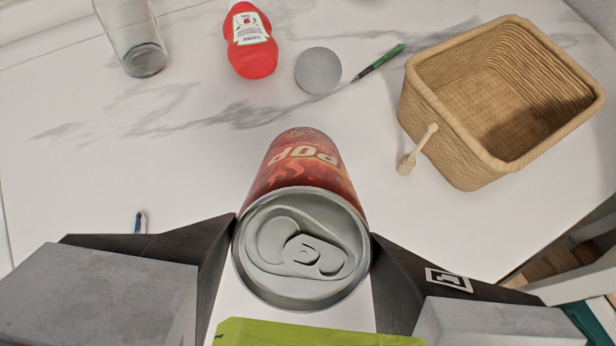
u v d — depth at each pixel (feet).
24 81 1.699
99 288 0.226
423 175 1.603
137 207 1.443
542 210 1.562
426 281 0.310
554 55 1.609
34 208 1.406
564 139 1.760
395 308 0.335
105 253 0.261
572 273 1.739
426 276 0.320
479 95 1.823
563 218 1.551
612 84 1.987
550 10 2.265
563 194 1.609
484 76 1.890
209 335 1.245
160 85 1.736
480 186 1.479
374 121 1.720
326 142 0.673
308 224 0.426
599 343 1.939
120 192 1.467
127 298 0.223
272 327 0.170
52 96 1.667
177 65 1.801
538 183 1.626
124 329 0.199
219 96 1.727
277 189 0.413
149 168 1.527
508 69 1.839
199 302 0.289
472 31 1.576
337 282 0.449
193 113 1.672
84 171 1.499
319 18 2.031
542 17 2.219
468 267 1.421
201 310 0.303
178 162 1.550
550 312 0.273
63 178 1.477
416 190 1.565
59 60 1.774
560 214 1.559
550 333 0.249
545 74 1.682
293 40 1.934
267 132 1.650
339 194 0.416
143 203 1.453
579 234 2.841
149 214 1.433
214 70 1.800
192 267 0.264
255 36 1.690
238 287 1.329
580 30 2.198
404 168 1.541
